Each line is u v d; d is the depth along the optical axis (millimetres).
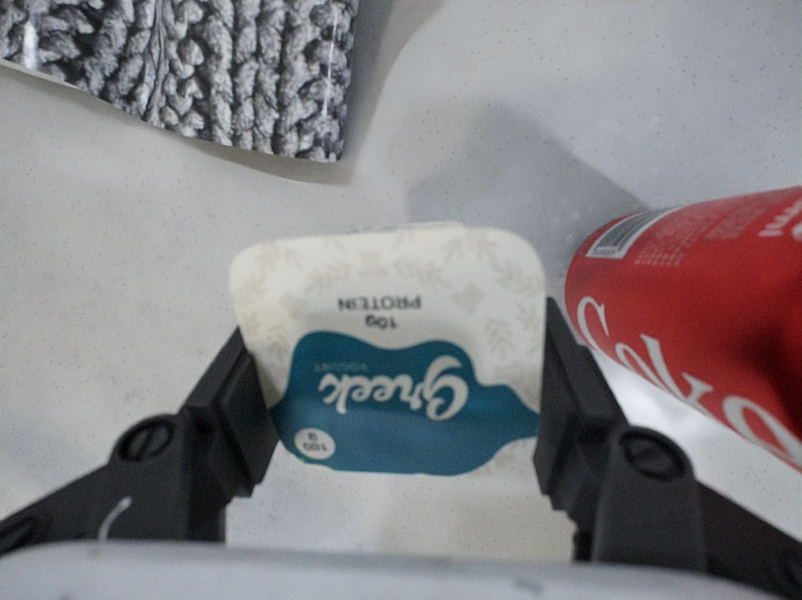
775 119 153
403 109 163
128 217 176
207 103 150
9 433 194
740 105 153
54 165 176
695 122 155
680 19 151
